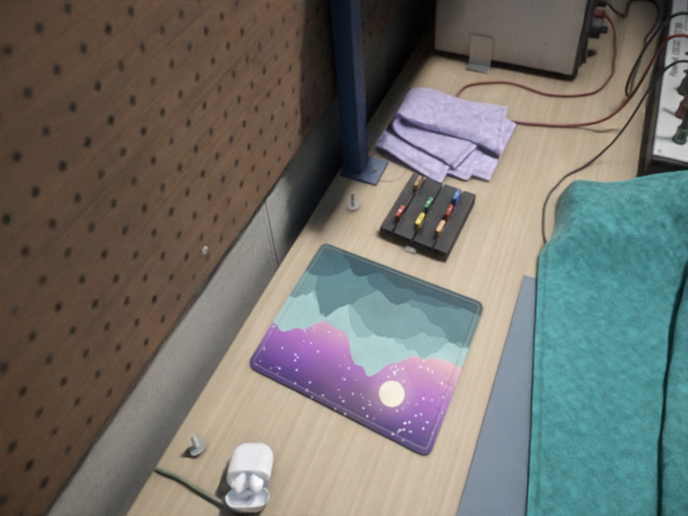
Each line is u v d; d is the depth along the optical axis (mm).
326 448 584
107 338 473
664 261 666
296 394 626
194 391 664
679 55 895
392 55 1023
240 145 591
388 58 1007
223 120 553
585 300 664
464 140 839
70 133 393
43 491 446
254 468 545
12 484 416
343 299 700
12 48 340
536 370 612
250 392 632
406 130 865
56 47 367
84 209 419
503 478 547
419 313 678
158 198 492
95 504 546
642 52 816
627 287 668
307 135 728
